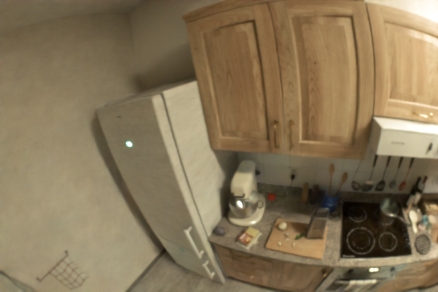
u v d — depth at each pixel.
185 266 1.584
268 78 0.719
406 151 0.424
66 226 0.910
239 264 1.074
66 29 0.774
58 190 0.894
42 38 0.621
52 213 0.821
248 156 1.377
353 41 0.471
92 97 1.129
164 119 0.716
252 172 1.121
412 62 0.341
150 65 1.413
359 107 0.573
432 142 0.328
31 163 0.706
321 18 0.491
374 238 0.698
